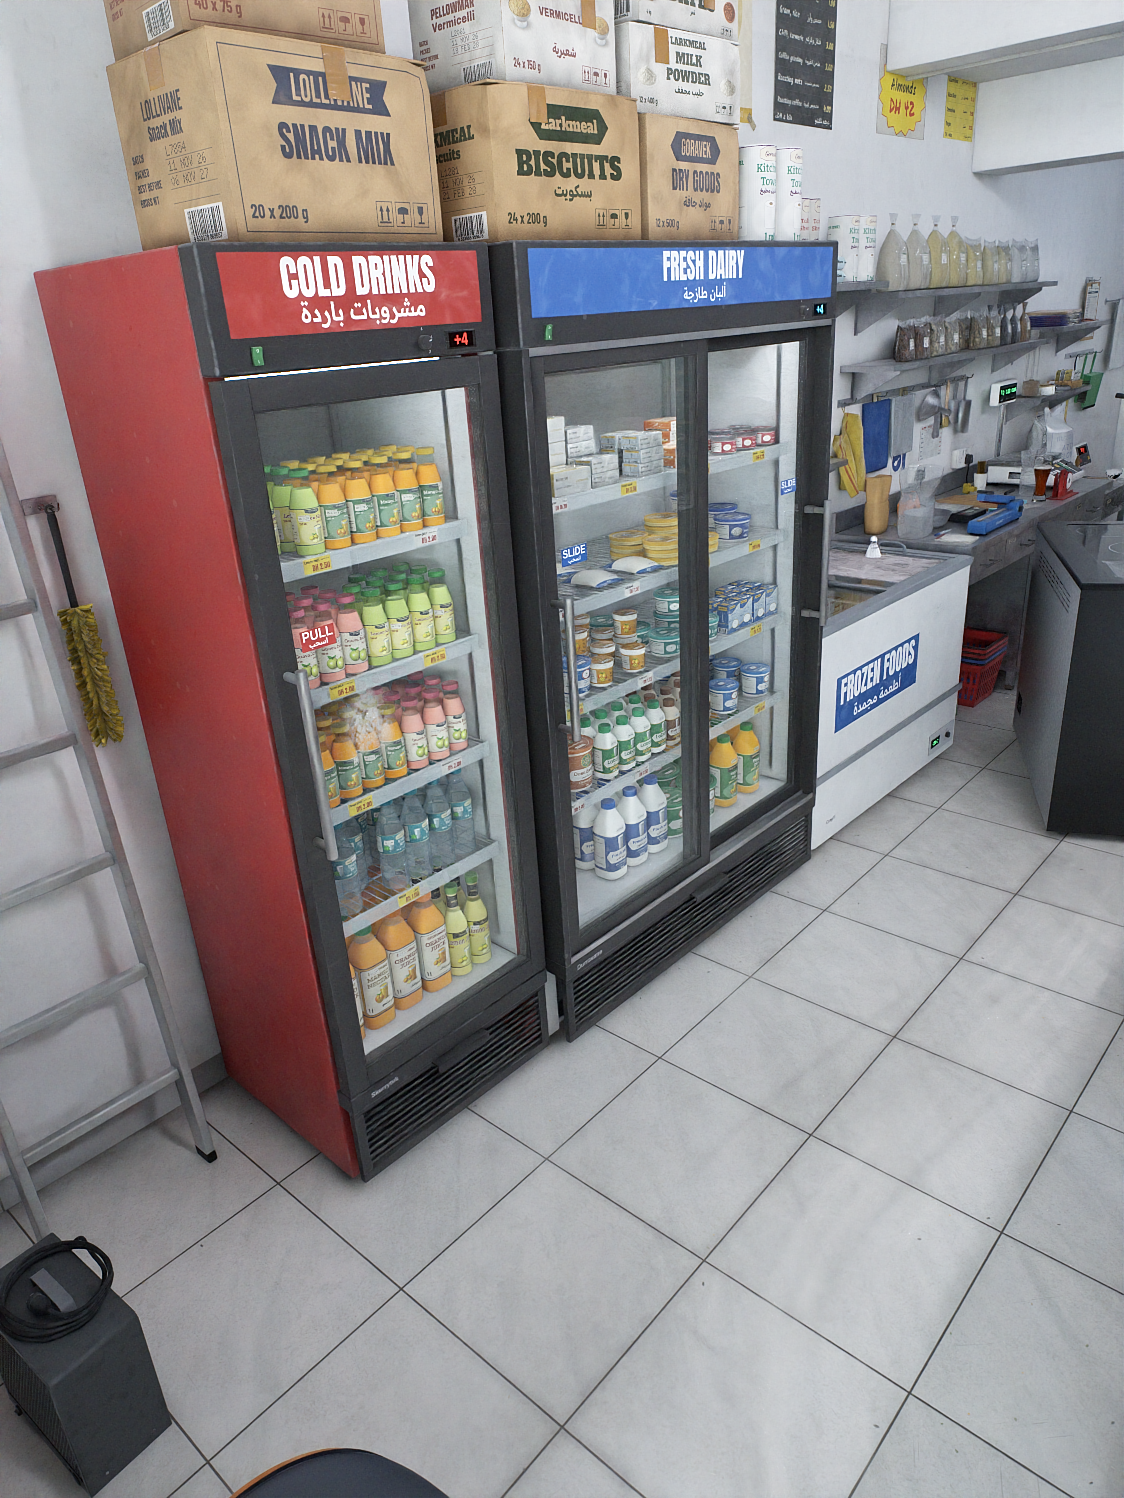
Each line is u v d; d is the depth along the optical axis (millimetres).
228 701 1980
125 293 1737
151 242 1808
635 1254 2162
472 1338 2007
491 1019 2504
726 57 2390
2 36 1853
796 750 3362
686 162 2371
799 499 3030
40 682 2163
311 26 1689
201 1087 2704
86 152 1997
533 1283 2112
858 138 3944
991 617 4946
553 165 2061
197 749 2154
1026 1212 2199
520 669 2294
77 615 2133
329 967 2082
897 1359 1914
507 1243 2207
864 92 3902
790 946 3152
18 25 1867
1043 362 5833
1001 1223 2177
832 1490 1711
